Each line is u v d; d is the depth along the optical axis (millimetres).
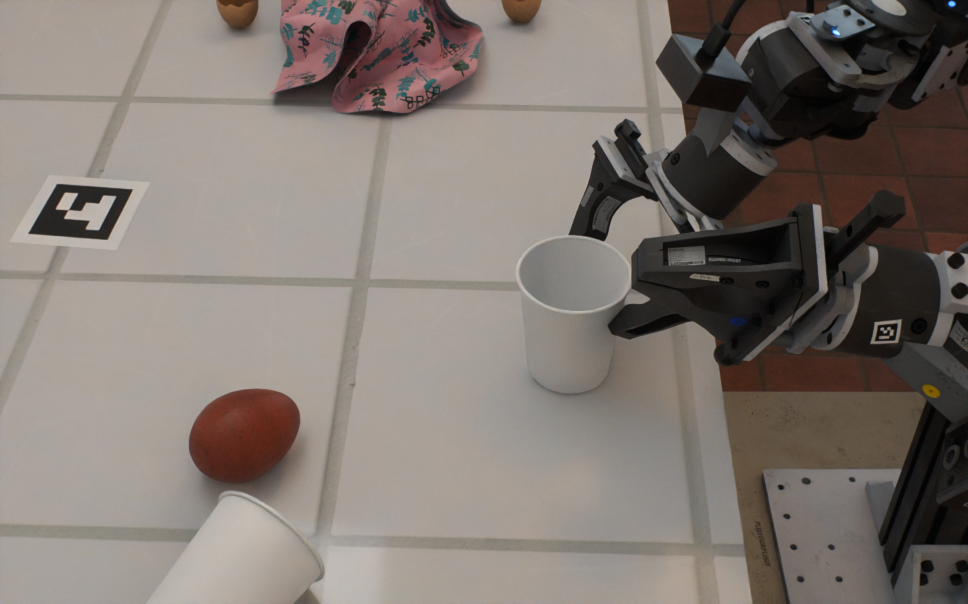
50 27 1268
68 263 1009
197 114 1159
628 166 879
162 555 805
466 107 1169
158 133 1137
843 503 1213
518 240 1032
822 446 1278
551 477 853
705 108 802
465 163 1107
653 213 1058
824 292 575
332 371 923
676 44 758
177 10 1293
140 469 856
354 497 840
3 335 949
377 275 1000
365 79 1197
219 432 809
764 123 815
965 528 1078
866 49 830
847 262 588
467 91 1189
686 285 602
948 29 857
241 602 714
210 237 1033
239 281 994
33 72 1209
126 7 1297
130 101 1174
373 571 797
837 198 2324
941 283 609
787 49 782
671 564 802
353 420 889
